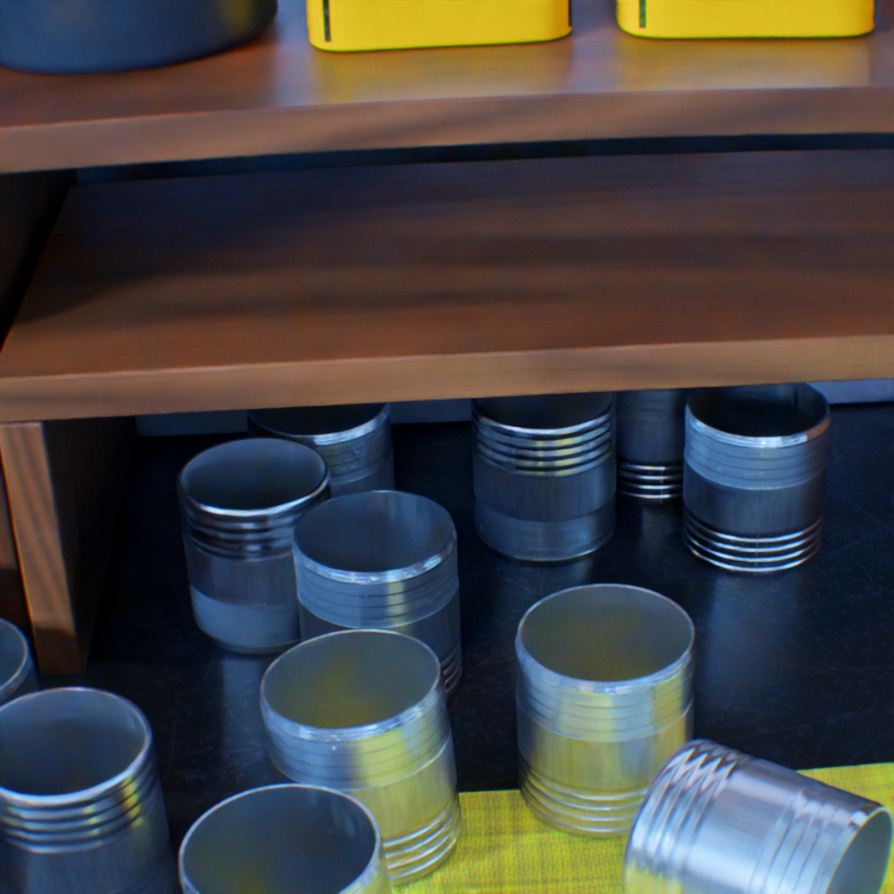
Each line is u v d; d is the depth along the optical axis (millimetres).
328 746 572
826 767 650
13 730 593
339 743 571
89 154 649
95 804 552
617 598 638
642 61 680
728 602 746
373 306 694
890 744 659
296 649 615
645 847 548
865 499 813
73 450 718
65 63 687
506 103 648
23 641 621
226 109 646
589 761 602
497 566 776
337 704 632
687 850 541
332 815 549
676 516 806
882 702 682
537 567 774
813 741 663
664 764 559
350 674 628
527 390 663
